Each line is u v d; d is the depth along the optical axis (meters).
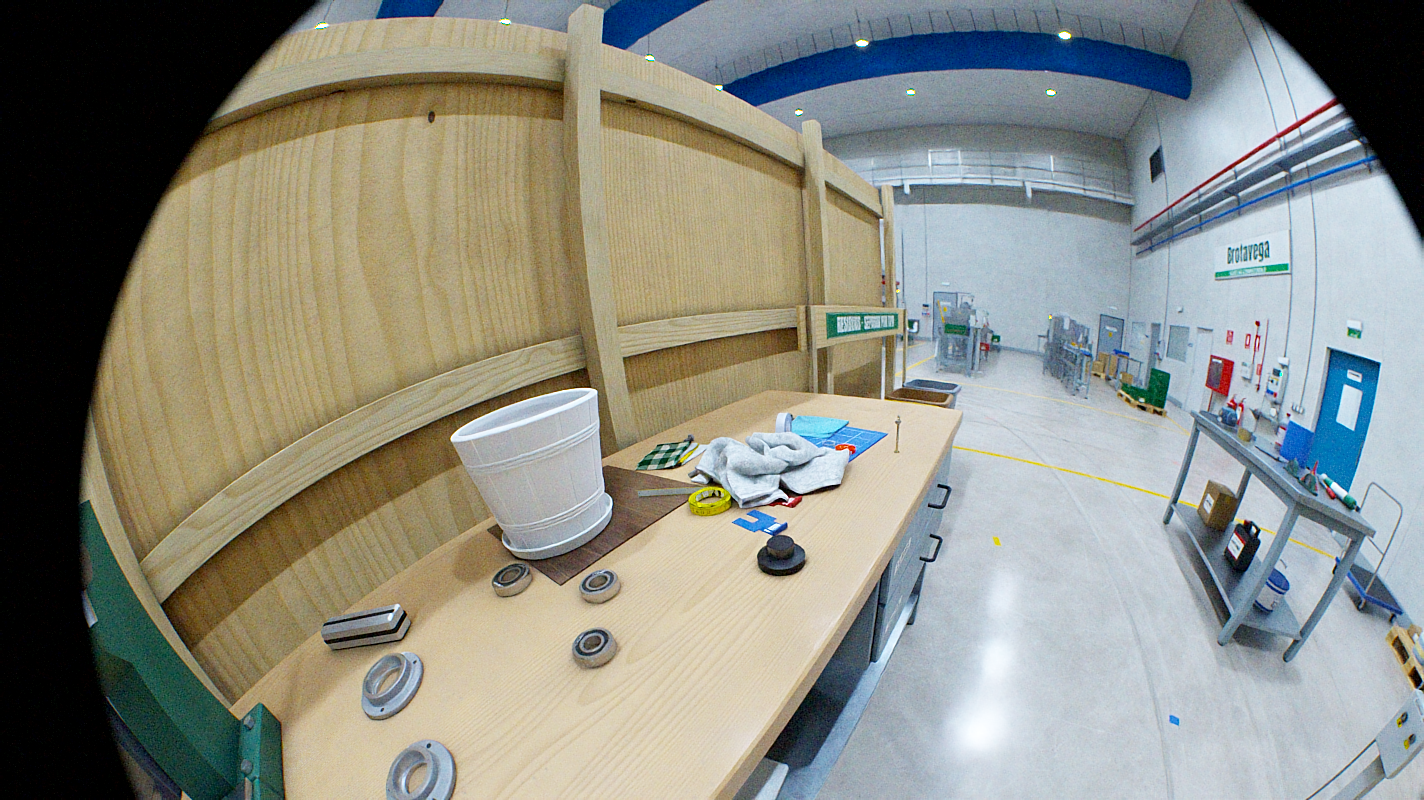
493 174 0.487
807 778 0.848
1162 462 2.945
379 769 0.200
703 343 1.277
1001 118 7.268
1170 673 1.028
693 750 0.275
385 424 0.487
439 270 0.500
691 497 0.633
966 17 2.815
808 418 1.022
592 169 0.603
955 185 10.076
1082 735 0.948
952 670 1.296
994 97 6.077
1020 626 1.431
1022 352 12.290
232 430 0.195
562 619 0.411
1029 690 1.158
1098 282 9.265
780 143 1.174
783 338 1.693
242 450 0.225
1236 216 2.072
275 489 0.294
